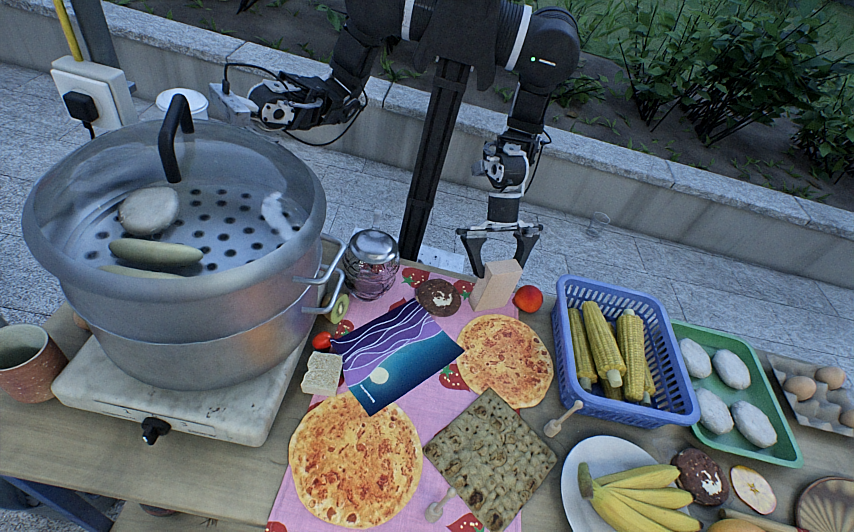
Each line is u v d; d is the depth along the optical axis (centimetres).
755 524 65.7
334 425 63.0
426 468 62.2
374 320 77.6
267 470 57.6
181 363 49.0
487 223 76.7
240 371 54.1
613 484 61.2
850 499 73.4
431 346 76.4
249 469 57.2
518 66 74.6
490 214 76.5
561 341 78.8
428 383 71.4
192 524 93.1
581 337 80.1
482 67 74.0
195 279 40.6
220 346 48.6
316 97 78.8
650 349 83.7
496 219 75.8
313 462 58.9
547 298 91.6
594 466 67.3
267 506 54.8
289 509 54.9
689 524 59.2
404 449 62.9
